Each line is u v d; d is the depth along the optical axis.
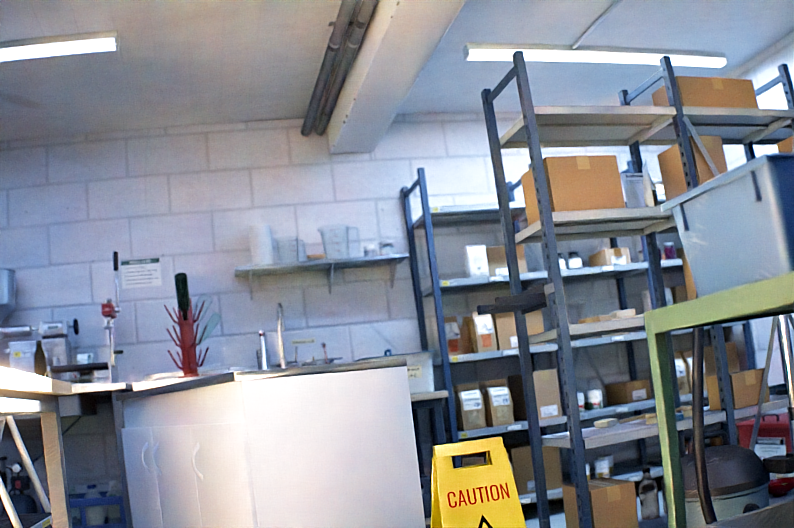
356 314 4.214
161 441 2.656
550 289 2.565
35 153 3.997
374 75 3.320
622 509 2.474
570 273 4.082
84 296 3.929
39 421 3.767
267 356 3.061
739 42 3.795
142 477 2.855
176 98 3.810
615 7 3.273
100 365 3.294
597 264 4.428
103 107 3.767
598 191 2.656
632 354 4.463
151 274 4.018
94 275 3.959
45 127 3.888
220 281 4.095
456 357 3.874
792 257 1.029
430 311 4.303
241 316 4.086
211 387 2.320
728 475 2.114
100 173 4.056
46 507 2.124
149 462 2.776
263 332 2.905
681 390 4.141
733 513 2.088
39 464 3.728
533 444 2.801
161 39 3.155
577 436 2.465
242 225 4.171
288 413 2.203
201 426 2.347
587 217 2.608
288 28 3.237
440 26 2.912
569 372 2.496
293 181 4.270
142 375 3.925
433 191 4.427
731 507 2.091
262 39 3.306
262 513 2.092
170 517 2.616
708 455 2.202
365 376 2.379
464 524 2.024
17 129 3.842
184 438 2.470
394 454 2.384
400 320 4.262
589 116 2.801
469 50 3.587
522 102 2.653
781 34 3.704
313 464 2.216
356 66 3.459
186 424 2.499
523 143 3.033
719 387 2.640
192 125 4.208
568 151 4.657
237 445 2.137
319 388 2.278
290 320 4.136
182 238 4.092
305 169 4.296
